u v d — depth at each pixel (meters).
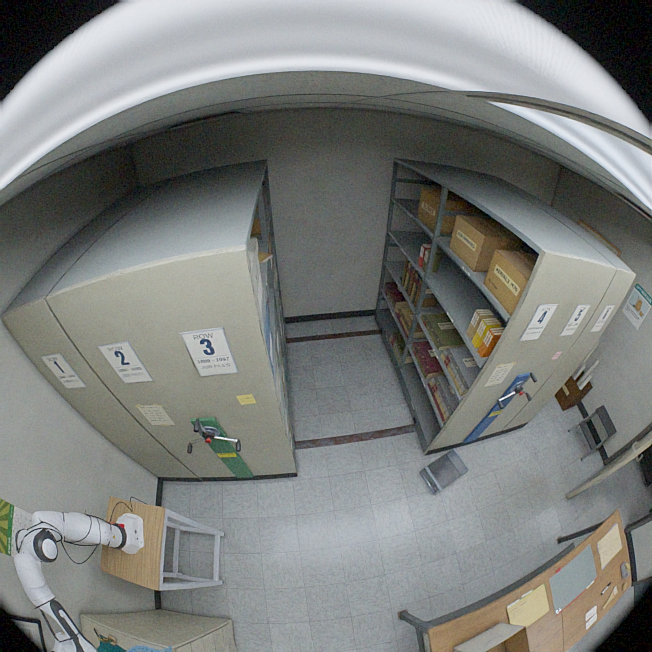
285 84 0.508
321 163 2.097
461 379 1.679
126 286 0.733
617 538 0.781
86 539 0.623
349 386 2.818
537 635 0.572
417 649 1.116
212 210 1.000
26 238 0.753
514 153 1.932
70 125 0.208
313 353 3.127
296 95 0.765
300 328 3.404
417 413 2.424
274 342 1.544
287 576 1.628
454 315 1.687
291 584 1.583
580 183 1.740
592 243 1.067
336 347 3.182
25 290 0.759
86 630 0.494
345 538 1.837
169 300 0.807
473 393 1.533
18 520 0.518
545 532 1.580
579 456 2.008
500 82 0.188
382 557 1.711
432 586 1.493
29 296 0.706
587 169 0.798
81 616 0.549
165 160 1.805
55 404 1.021
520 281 1.026
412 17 0.084
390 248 2.844
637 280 1.347
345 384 2.836
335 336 3.296
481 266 1.374
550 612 0.655
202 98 0.518
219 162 1.948
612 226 1.506
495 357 1.282
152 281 0.743
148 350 0.950
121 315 0.809
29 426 0.789
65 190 0.979
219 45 0.145
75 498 0.993
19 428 0.715
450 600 1.380
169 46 0.109
